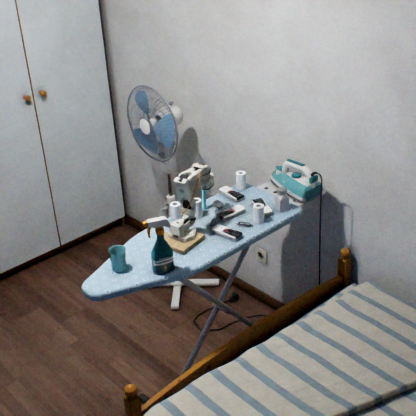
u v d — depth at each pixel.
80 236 4.366
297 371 2.577
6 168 3.839
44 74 3.796
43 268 4.214
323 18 2.805
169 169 3.581
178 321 3.718
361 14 2.664
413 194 2.802
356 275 3.219
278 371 2.585
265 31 3.066
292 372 2.575
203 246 2.718
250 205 2.979
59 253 4.350
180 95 3.694
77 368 3.441
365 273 3.171
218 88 3.444
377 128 2.811
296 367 2.597
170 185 3.662
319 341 2.718
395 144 2.775
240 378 2.562
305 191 2.972
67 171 4.124
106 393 3.284
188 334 3.623
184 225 2.714
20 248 4.088
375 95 2.757
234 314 3.108
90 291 2.499
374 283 3.007
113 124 4.235
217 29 3.290
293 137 3.185
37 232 4.131
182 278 2.586
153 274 2.571
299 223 3.376
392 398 2.488
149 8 3.611
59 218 4.205
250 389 2.512
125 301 3.892
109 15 3.900
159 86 3.803
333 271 3.325
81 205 4.285
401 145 2.755
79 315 3.803
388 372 2.553
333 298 3.055
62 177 4.115
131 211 4.550
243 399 2.471
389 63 2.654
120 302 3.886
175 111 3.462
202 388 2.528
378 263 3.087
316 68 2.930
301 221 3.360
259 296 3.825
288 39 2.985
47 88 3.839
